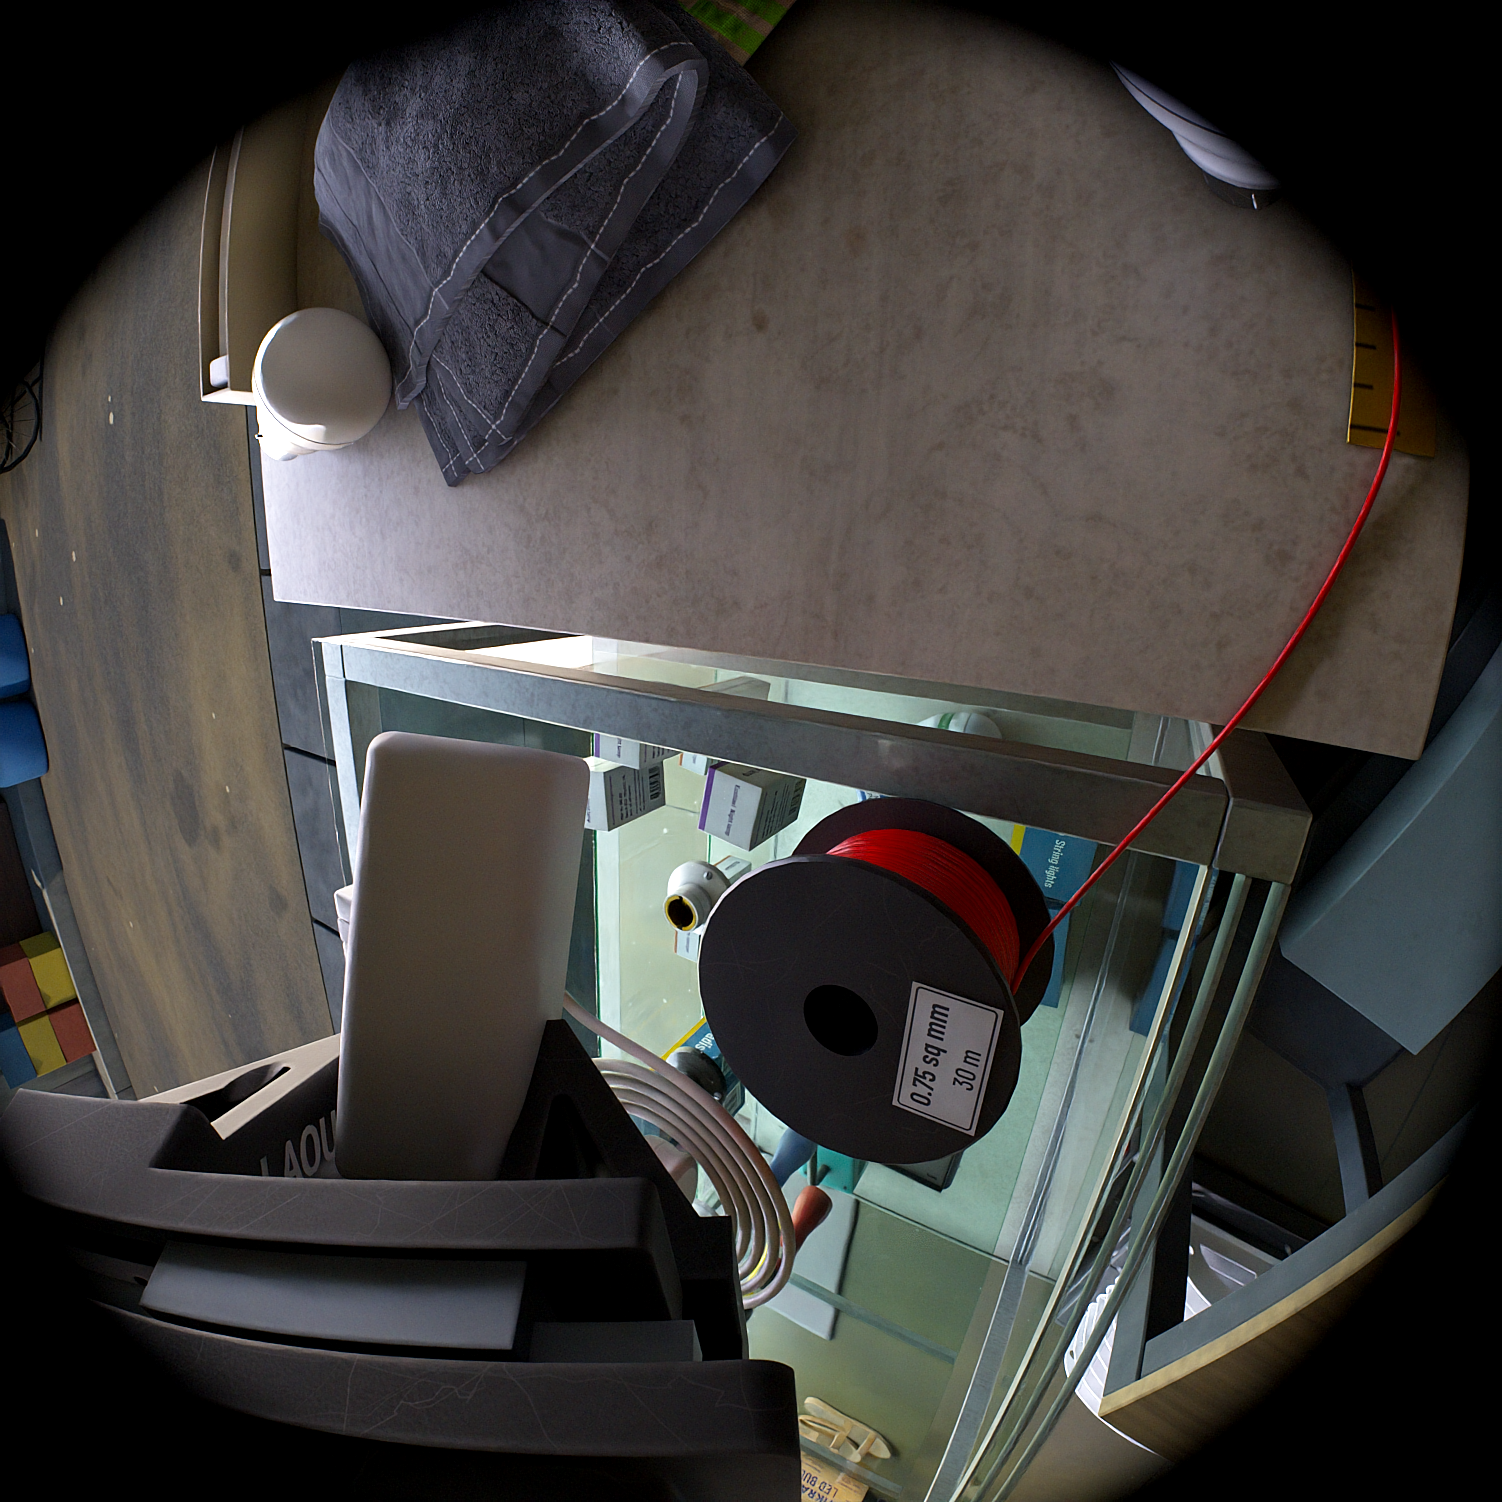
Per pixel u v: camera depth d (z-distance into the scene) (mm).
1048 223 166
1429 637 147
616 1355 60
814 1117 207
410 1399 50
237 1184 67
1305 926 718
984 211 173
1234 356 154
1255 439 157
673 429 239
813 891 186
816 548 224
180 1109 76
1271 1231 952
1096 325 168
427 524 315
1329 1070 808
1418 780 660
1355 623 155
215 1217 64
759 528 232
